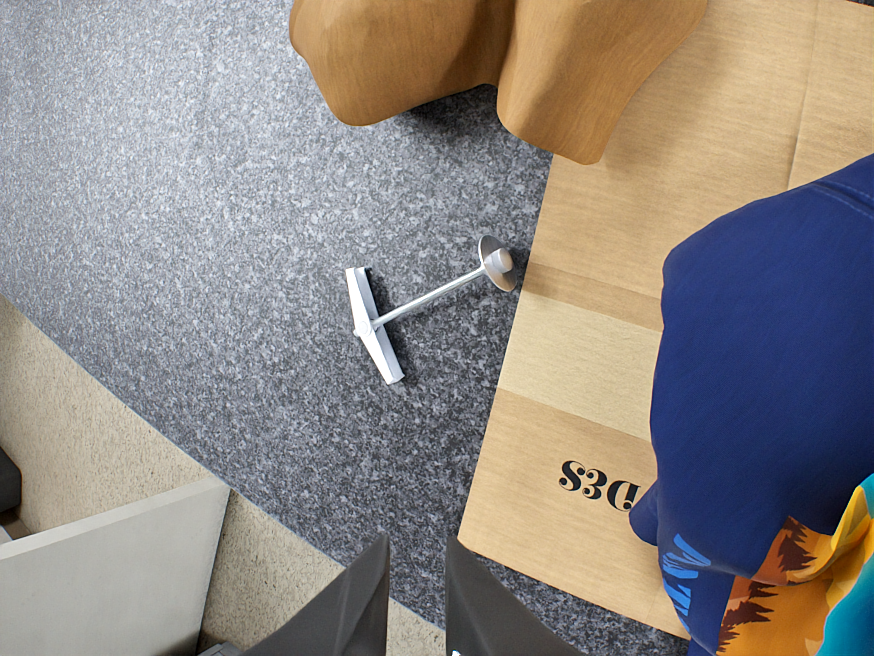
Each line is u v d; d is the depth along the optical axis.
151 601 1.648
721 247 0.228
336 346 0.366
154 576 1.620
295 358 0.381
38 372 2.290
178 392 0.434
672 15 0.242
